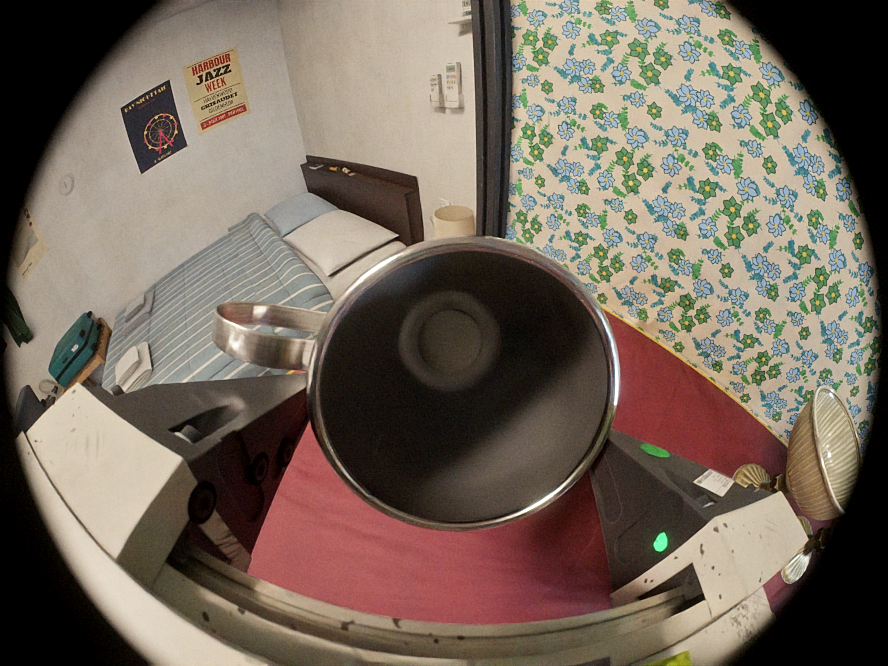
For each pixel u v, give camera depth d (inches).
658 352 14.41
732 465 9.13
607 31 6.78
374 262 53.46
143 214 48.72
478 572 8.51
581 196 14.07
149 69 24.76
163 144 42.82
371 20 28.68
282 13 38.04
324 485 11.02
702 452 10.09
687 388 12.59
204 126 49.09
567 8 6.97
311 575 8.33
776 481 6.02
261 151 66.46
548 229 17.17
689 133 7.56
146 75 25.33
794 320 6.92
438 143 39.03
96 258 41.01
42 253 22.39
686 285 11.81
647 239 12.42
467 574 8.48
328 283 49.79
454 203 44.86
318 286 46.55
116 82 18.77
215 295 49.85
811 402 4.69
